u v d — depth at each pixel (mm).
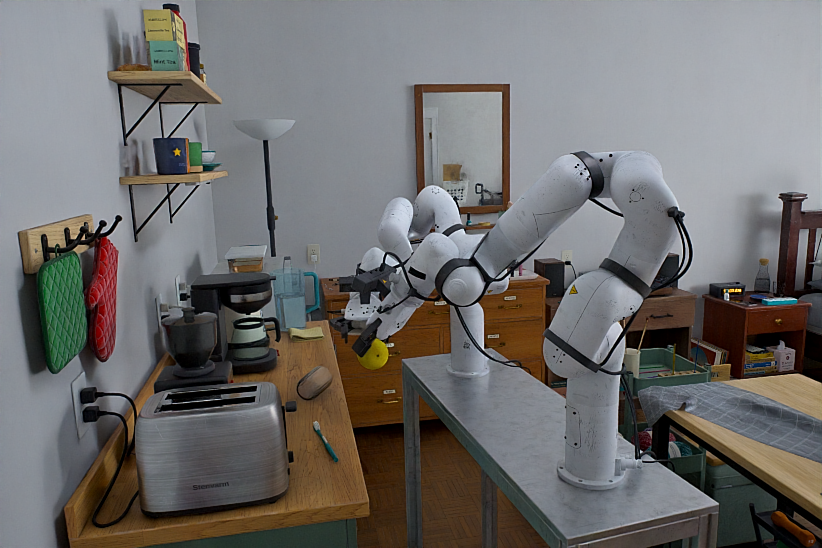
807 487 1444
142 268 1757
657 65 3714
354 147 3458
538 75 3586
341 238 3532
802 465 1544
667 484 1140
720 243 4007
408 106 3475
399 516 2665
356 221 3531
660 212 956
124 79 1538
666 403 1940
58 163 1172
